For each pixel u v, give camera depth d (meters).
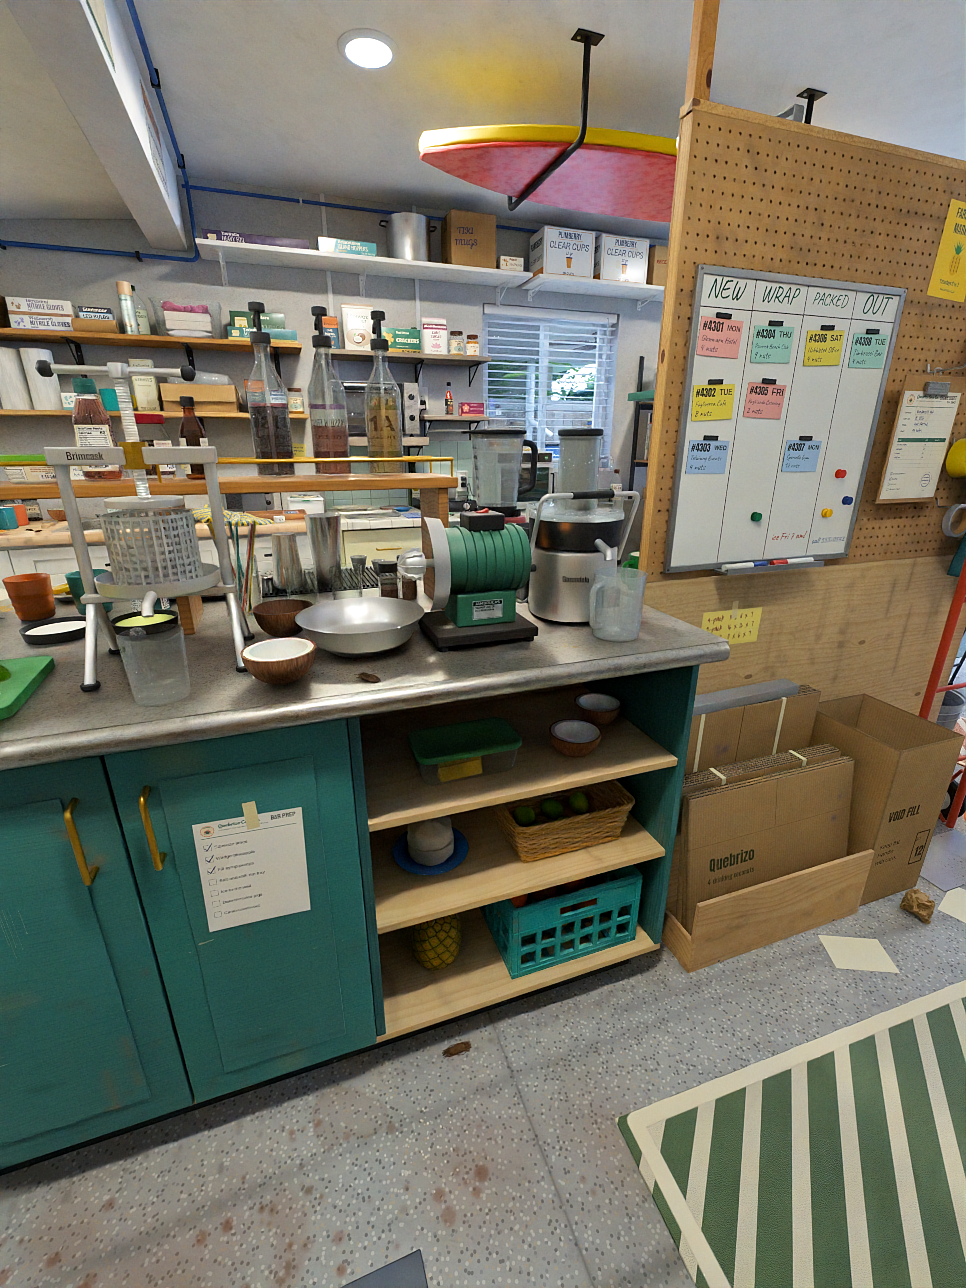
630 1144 1.086
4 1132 0.925
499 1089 1.184
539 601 1.184
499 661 0.978
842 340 1.355
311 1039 1.082
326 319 2.856
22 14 1.205
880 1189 1.020
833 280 1.292
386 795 1.083
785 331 1.296
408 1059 1.241
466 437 3.414
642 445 3.825
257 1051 1.047
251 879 0.926
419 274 2.939
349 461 1.106
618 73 1.886
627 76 1.901
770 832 1.491
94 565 2.454
